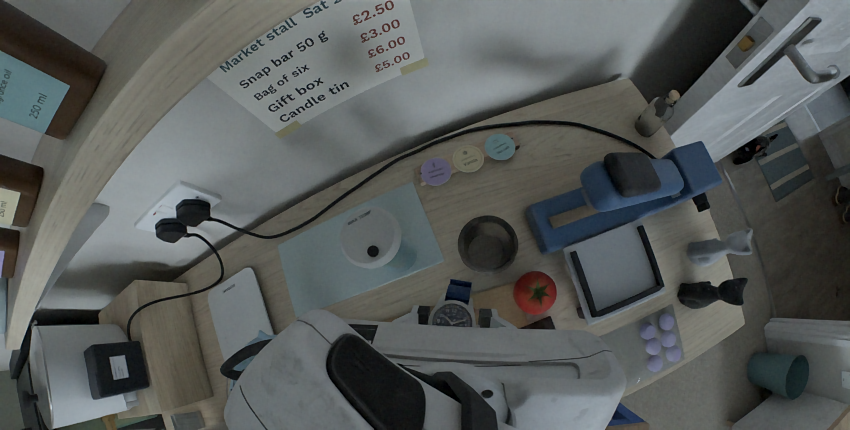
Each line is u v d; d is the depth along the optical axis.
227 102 0.237
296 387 0.059
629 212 0.307
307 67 0.238
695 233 0.312
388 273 0.421
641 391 0.922
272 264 0.476
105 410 0.310
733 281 0.215
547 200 0.337
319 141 0.367
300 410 0.060
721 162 0.882
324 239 0.453
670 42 0.282
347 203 0.451
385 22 0.214
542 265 0.372
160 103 0.066
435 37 0.250
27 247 0.084
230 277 0.477
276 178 0.410
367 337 0.170
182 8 0.051
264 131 0.304
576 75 0.362
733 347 0.804
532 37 0.272
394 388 0.071
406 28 0.228
